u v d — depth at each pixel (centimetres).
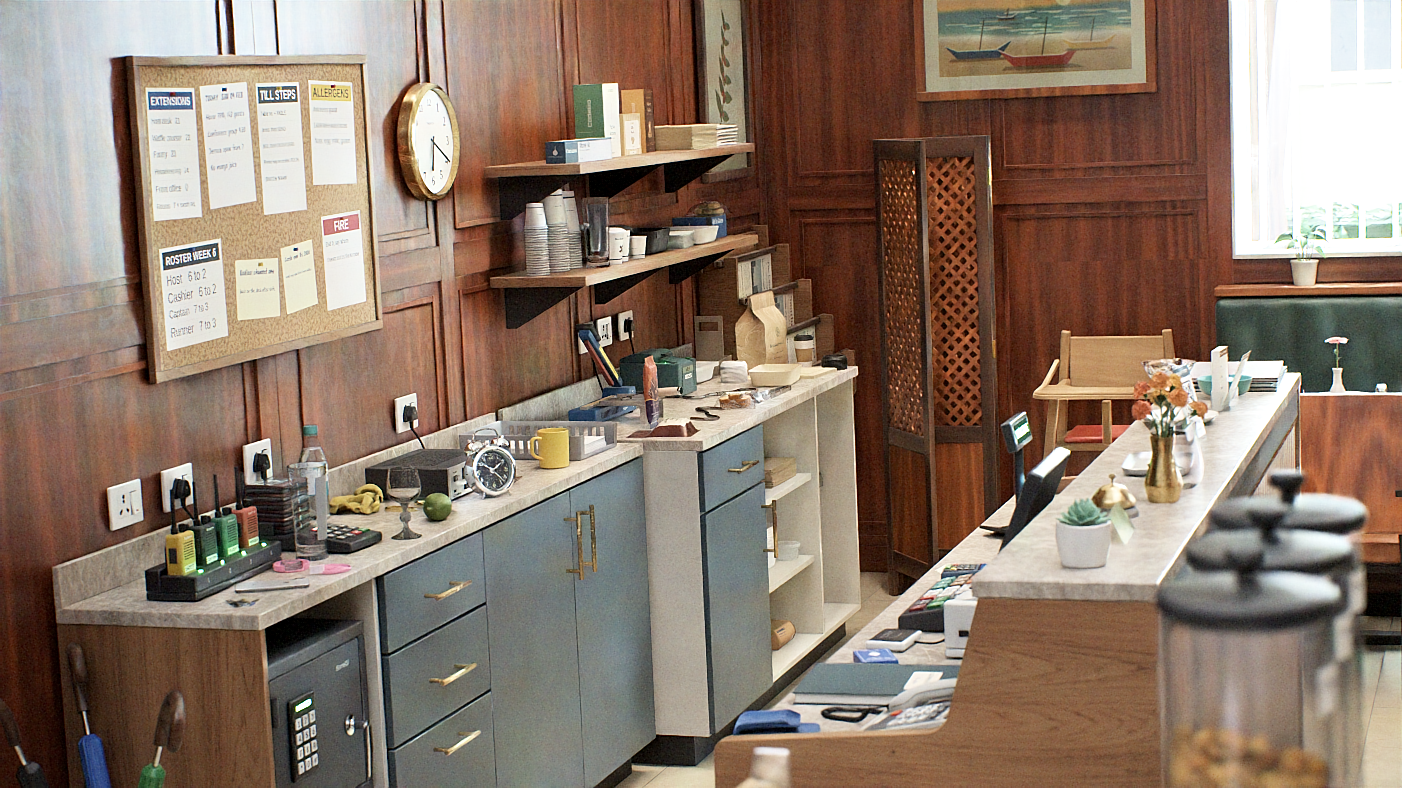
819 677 419.0
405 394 607.9
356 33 582.5
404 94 607.5
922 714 380.9
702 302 822.3
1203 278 849.9
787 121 890.7
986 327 837.3
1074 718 359.4
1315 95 1209.7
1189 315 853.2
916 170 808.8
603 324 734.1
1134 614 354.4
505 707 552.7
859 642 453.3
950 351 843.3
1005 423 446.1
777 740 375.0
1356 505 185.4
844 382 789.8
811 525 753.6
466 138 643.3
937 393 846.8
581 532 585.7
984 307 836.5
